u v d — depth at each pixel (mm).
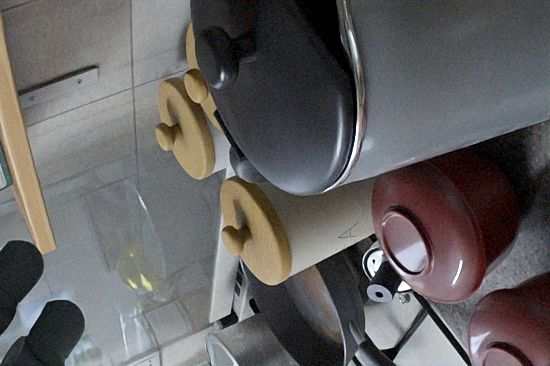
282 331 880
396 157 255
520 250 483
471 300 560
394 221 454
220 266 1015
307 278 818
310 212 542
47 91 602
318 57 220
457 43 232
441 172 422
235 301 1181
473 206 418
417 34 224
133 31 616
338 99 220
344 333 691
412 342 748
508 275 505
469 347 436
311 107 231
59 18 551
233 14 251
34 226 527
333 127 228
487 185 430
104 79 642
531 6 243
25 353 194
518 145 447
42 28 547
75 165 715
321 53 220
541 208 448
